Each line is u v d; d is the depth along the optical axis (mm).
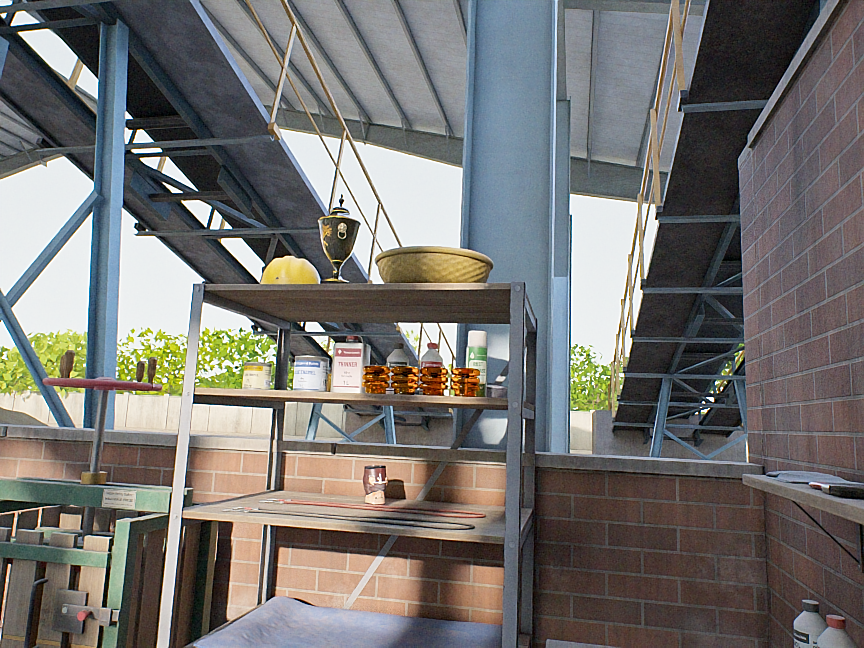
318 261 6940
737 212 5084
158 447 2712
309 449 2552
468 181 3097
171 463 2688
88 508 2318
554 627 2269
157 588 2205
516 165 3113
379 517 1936
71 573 2022
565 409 9948
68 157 5479
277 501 2194
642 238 6607
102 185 3823
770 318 2141
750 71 3903
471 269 2015
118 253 3763
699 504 2233
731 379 8390
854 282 1498
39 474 2815
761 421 2235
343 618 2281
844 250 1555
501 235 3073
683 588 2202
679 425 10806
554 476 2351
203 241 6549
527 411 2026
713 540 2205
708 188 5000
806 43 1781
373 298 2056
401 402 1941
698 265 6103
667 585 2214
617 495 2294
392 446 2482
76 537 2042
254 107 4668
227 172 5372
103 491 2253
